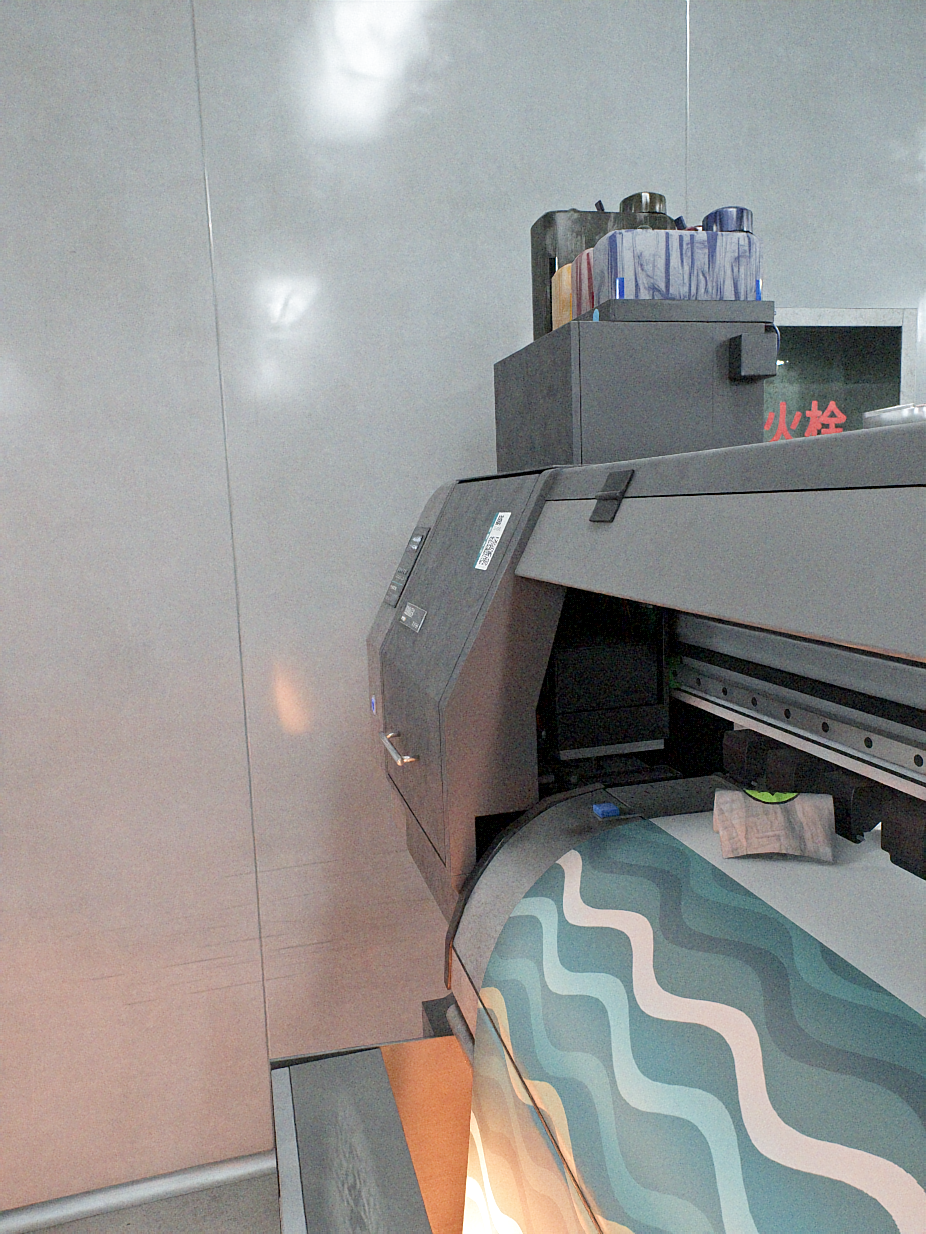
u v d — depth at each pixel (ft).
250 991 5.964
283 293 5.516
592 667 3.682
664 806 3.138
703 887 2.527
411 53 5.551
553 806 3.347
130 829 5.647
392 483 5.820
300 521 5.697
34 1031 5.640
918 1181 1.522
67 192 5.158
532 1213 2.417
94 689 5.497
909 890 2.452
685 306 3.825
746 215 3.892
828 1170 1.619
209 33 5.254
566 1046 2.360
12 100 5.041
